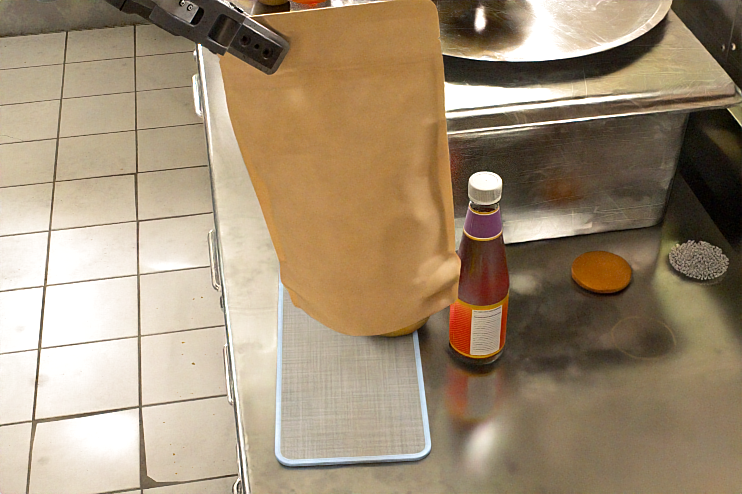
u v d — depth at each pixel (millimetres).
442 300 711
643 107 1162
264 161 669
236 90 651
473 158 1195
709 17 1335
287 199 681
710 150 1333
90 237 2782
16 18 3601
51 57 3518
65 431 2273
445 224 688
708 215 1327
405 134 645
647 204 1282
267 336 1172
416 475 1022
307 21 622
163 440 2250
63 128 3186
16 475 2184
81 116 3236
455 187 1217
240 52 613
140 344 2475
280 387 1106
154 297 2598
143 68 3454
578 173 1234
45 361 2434
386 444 1046
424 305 704
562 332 1171
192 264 2692
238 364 1139
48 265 2698
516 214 1257
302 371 1123
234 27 577
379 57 627
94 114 3244
